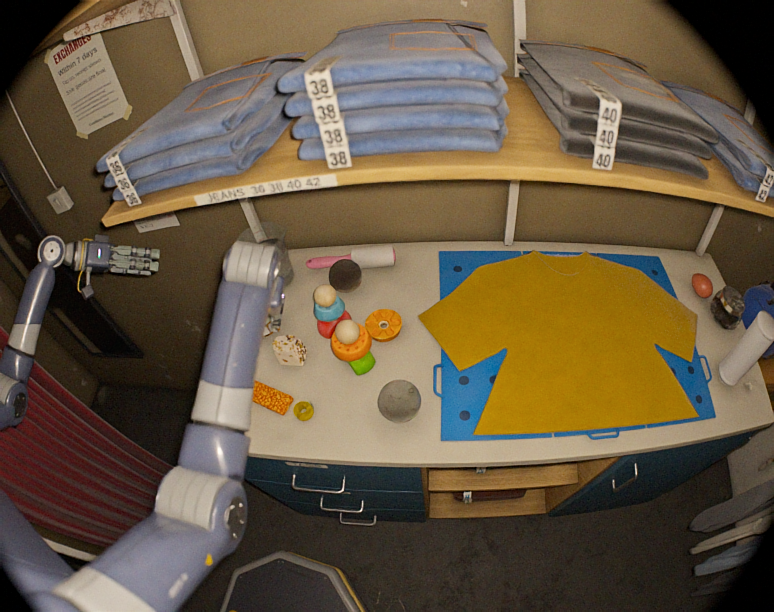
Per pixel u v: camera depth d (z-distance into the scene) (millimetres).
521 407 716
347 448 729
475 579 1260
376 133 431
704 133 310
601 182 405
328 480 891
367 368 812
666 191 388
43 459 756
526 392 732
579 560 1213
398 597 1261
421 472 838
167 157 442
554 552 1259
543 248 958
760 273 875
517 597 1182
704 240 825
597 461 858
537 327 814
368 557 1374
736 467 1159
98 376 2000
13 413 489
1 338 652
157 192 512
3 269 1207
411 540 1394
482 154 435
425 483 918
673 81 521
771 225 708
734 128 387
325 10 549
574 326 800
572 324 804
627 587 1082
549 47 492
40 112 645
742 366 569
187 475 376
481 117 382
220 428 412
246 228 1029
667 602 973
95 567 207
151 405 1917
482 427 706
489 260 950
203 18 542
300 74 365
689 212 789
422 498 982
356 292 951
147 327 1483
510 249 969
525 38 536
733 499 736
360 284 965
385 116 396
